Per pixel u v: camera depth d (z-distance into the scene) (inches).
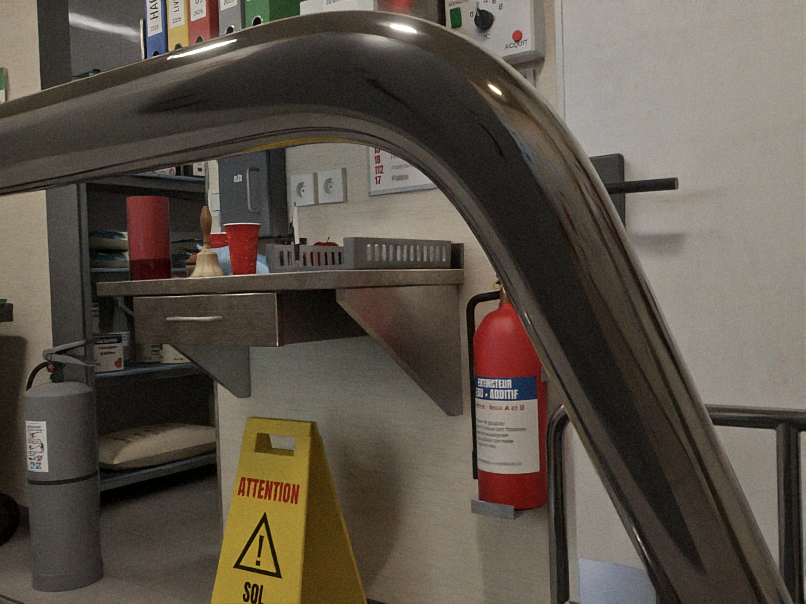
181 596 92.93
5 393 126.11
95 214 145.74
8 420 125.89
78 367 119.28
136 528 120.65
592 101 61.35
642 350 7.27
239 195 87.36
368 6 66.80
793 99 52.92
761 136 54.20
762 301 54.60
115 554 108.86
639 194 59.44
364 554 82.36
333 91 7.24
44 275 117.62
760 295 54.66
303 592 80.67
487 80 6.84
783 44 53.14
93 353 127.76
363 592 76.31
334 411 84.04
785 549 43.90
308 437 72.01
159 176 138.22
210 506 131.60
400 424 78.82
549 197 6.86
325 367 84.55
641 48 58.89
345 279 60.45
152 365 141.92
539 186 6.84
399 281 65.73
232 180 87.94
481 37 68.70
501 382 64.18
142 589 95.57
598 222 7.02
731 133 55.35
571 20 62.10
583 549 63.37
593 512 62.73
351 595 77.02
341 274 60.10
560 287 7.08
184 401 160.78
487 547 73.33
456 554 75.44
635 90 59.29
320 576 78.56
